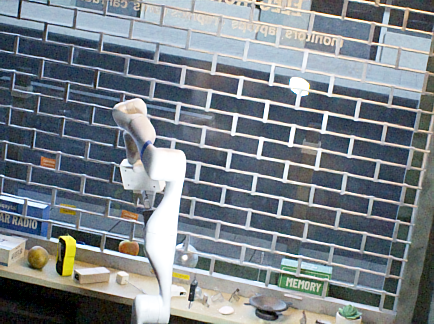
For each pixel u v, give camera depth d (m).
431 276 3.695
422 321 3.731
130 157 3.437
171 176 3.123
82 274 3.649
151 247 3.115
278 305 3.643
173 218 3.125
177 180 3.134
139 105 3.367
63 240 3.679
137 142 3.227
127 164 3.489
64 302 3.924
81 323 3.974
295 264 3.829
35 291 3.984
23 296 3.918
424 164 3.627
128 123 3.307
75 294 3.957
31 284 3.982
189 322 3.894
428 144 3.612
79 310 3.966
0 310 3.770
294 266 3.806
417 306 3.724
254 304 3.584
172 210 3.125
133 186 3.515
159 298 3.141
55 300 3.929
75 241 3.680
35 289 3.983
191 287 3.581
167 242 3.115
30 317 3.753
